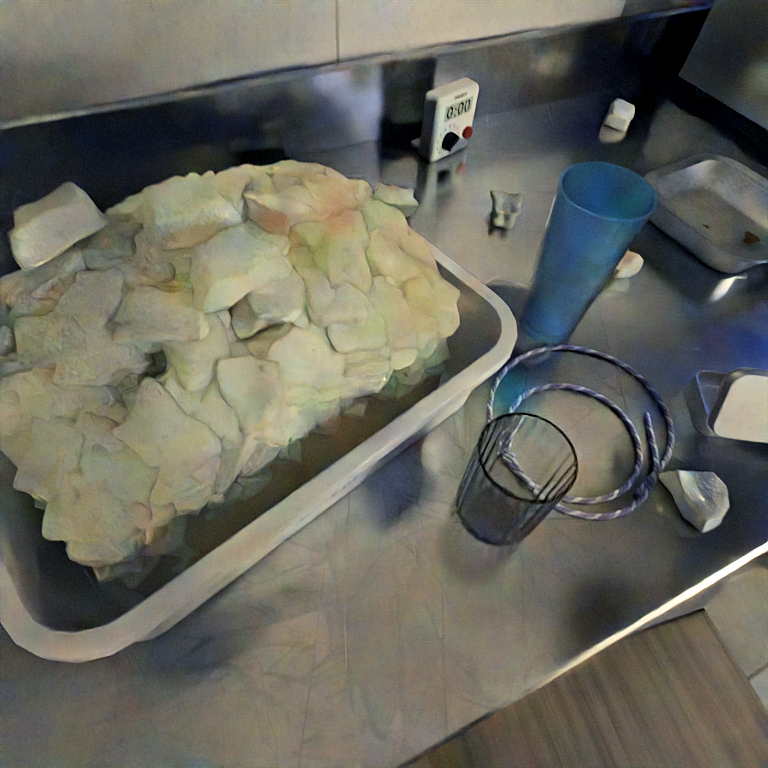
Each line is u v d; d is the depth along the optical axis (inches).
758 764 16.85
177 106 22.67
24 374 10.72
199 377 10.96
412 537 15.84
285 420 12.66
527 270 22.93
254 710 13.11
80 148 22.26
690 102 32.50
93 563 11.56
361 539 15.73
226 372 11.13
